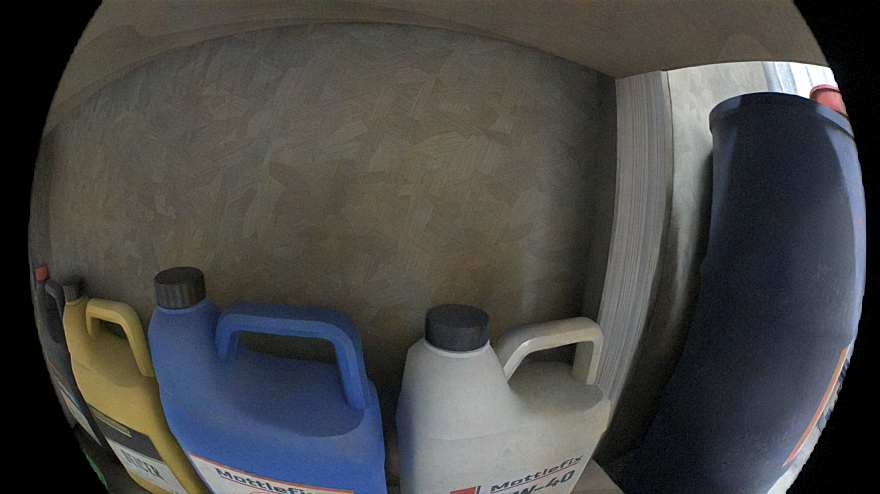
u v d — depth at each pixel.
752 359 0.212
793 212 0.165
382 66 0.304
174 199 0.264
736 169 0.275
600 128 0.311
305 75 0.285
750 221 0.248
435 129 0.331
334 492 0.168
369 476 0.175
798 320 0.143
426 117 0.326
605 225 0.312
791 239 0.170
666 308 0.483
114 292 0.241
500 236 0.370
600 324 0.317
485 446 0.199
